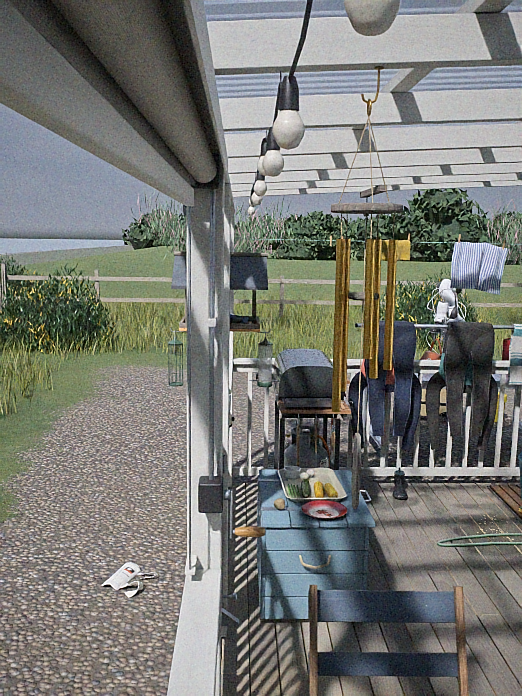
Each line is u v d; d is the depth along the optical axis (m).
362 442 4.989
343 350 1.252
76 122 0.442
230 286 3.012
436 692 2.795
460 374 4.846
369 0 0.509
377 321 1.245
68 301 11.141
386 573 3.803
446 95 1.755
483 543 4.164
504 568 3.876
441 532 4.348
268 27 1.110
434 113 1.761
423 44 1.123
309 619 1.880
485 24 1.121
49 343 10.795
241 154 2.361
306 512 3.257
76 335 10.738
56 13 0.426
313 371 4.215
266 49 1.115
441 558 4.004
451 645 3.127
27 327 10.831
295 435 4.576
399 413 4.869
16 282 14.953
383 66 1.147
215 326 1.679
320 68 1.143
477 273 4.896
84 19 0.391
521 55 1.131
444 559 3.980
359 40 1.118
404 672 1.852
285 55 1.118
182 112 0.740
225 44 1.112
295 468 3.818
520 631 3.243
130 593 3.539
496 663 2.993
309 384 4.227
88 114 0.476
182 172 1.373
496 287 4.940
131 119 0.726
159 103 0.647
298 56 0.795
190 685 1.345
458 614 1.863
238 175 3.568
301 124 0.924
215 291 1.711
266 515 3.260
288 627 3.257
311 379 4.222
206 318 1.721
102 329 11.228
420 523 4.486
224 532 3.081
